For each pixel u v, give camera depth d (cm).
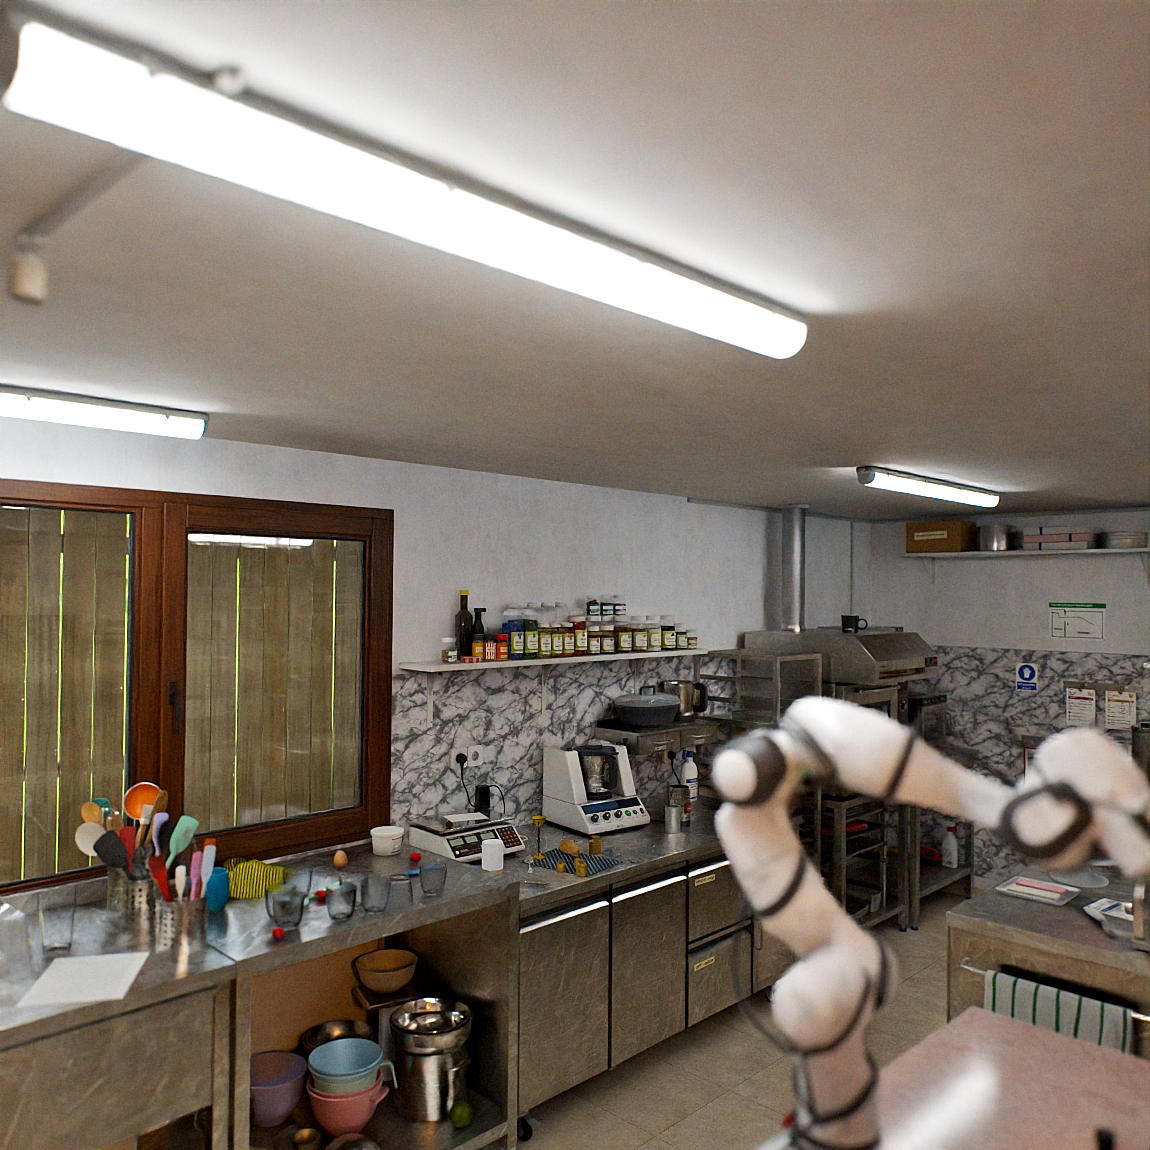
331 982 339.5
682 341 185.2
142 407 251.7
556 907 321.9
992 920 271.4
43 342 190.3
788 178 112.1
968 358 196.5
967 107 95.4
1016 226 126.0
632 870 344.4
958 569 585.4
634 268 133.2
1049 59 86.7
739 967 393.5
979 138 101.9
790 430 285.1
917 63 87.6
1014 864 559.0
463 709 382.5
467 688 384.0
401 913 272.8
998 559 568.8
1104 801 114.5
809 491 454.4
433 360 202.3
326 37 84.3
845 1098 132.6
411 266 143.7
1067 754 118.4
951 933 277.9
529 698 408.1
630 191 116.1
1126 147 103.6
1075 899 290.8
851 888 518.9
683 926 367.2
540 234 120.4
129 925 257.1
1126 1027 240.4
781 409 252.7
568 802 394.7
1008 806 120.0
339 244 134.8
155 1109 223.4
